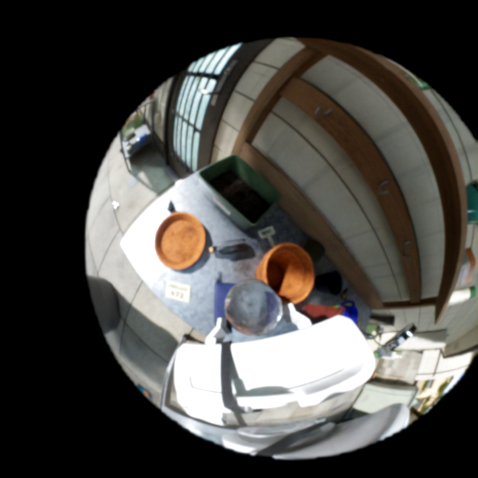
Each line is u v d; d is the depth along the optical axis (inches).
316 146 11.72
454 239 4.91
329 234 17.58
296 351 3.33
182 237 9.45
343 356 2.88
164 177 27.41
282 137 12.22
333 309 13.01
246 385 2.15
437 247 11.13
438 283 14.26
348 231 19.04
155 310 19.85
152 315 18.40
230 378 2.06
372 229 16.53
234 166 13.04
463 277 4.96
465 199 2.13
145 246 6.61
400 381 53.42
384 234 15.86
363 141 7.59
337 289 17.69
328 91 5.69
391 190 9.51
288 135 11.76
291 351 3.34
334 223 19.29
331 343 3.43
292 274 14.05
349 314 17.58
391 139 7.04
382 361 97.22
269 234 15.97
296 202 16.07
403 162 8.04
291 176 16.44
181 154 21.36
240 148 12.60
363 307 26.83
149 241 7.01
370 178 9.93
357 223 17.14
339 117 6.75
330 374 2.45
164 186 27.71
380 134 7.32
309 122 9.60
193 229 10.32
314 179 15.32
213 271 11.05
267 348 3.47
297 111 8.83
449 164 2.13
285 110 9.05
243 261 13.25
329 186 15.11
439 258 11.73
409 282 16.31
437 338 22.12
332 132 8.22
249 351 3.32
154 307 19.92
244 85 6.06
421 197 9.17
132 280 15.90
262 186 14.19
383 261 19.49
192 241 10.08
